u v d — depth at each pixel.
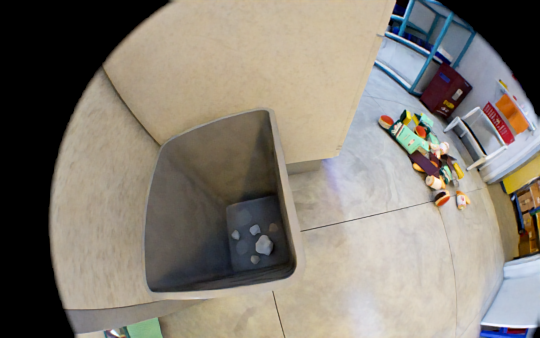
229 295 0.127
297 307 0.403
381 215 0.499
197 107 0.183
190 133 0.188
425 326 0.389
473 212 0.565
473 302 0.410
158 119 0.156
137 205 0.159
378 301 0.418
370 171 0.547
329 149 0.419
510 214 0.701
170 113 0.161
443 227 0.510
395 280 0.439
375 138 0.608
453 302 0.415
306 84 0.207
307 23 0.088
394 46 0.659
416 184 0.555
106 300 0.055
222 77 0.149
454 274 0.453
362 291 0.425
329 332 0.385
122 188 0.121
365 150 0.577
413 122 0.712
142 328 0.186
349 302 0.414
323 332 0.384
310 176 0.520
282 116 0.273
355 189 0.519
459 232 0.513
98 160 0.057
